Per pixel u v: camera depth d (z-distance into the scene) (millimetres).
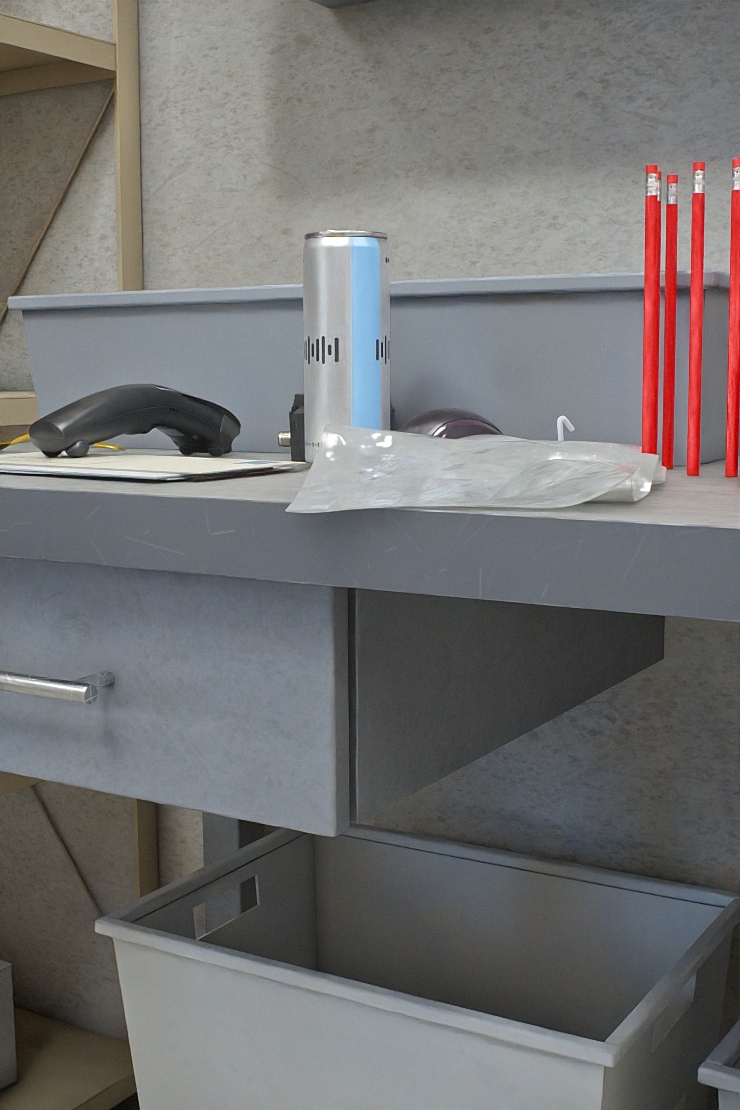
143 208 1577
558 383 986
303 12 1441
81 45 1477
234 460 937
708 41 1234
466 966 1350
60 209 1640
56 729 882
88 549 790
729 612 606
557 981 1302
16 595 886
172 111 1541
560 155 1317
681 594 616
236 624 799
